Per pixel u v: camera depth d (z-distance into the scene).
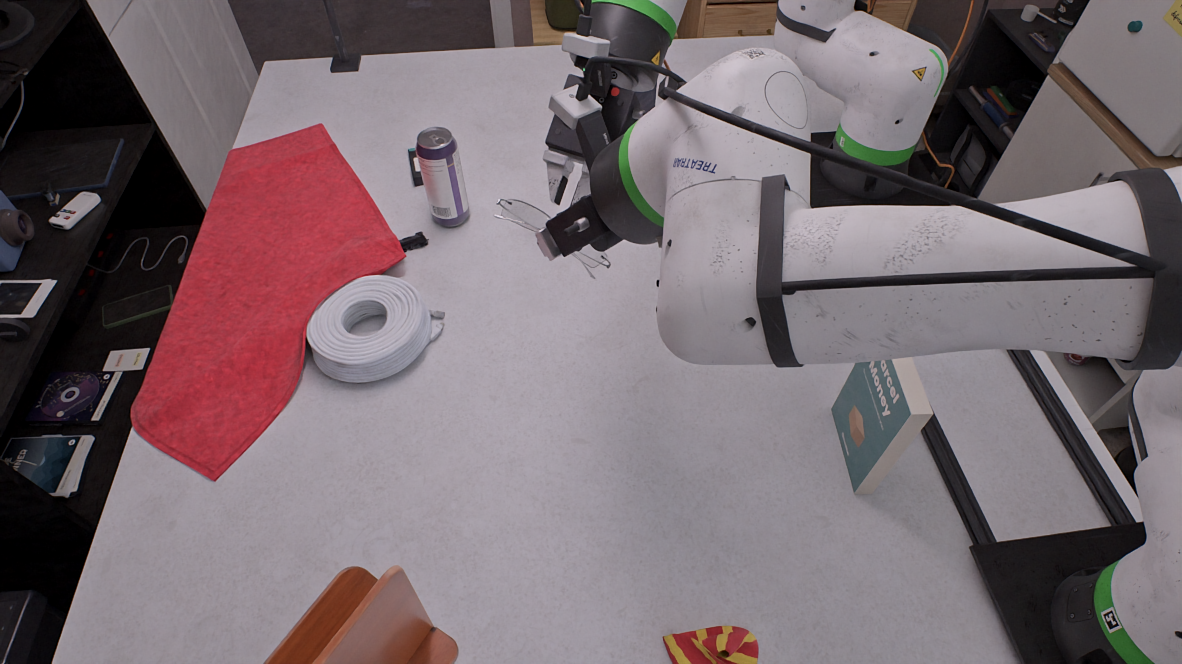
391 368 0.934
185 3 1.986
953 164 2.570
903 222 0.393
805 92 0.480
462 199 1.117
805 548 0.811
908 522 0.834
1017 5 2.563
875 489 0.861
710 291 0.427
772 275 0.403
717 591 0.778
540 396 0.942
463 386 0.951
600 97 0.713
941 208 0.399
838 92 1.112
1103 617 0.667
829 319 0.401
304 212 1.167
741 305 0.420
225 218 1.155
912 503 0.850
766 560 0.802
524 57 1.504
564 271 1.093
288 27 3.292
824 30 1.076
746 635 0.726
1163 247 0.319
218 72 2.176
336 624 0.677
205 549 0.798
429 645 0.720
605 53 0.642
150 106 1.737
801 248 0.406
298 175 1.230
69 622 0.741
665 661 0.730
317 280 1.058
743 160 0.444
